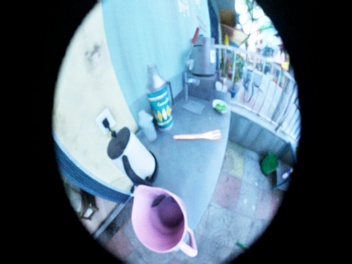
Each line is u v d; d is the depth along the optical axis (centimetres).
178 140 43.1
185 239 11.9
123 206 61.7
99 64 16.8
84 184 20.3
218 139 38.2
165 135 47.1
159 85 32.9
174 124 52.3
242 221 28.5
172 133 47.3
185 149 38.5
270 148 50.8
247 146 88.5
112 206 56.6
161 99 36.8
